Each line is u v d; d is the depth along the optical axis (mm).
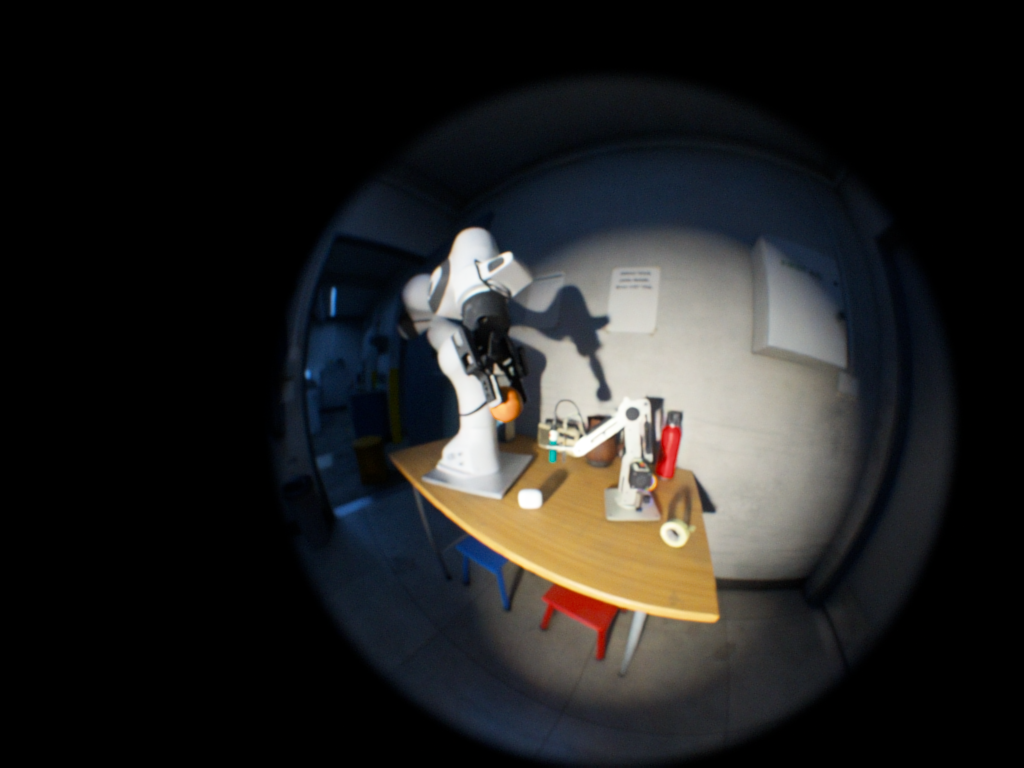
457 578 665
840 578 432
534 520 383
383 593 329
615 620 655
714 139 362
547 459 718
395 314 1530
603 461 696
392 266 1435
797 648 293
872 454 452
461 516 334
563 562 288
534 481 546
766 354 594
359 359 2946
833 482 571
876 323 369
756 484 697
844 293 422
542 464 669
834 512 573
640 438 816
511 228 844
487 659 336
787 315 455
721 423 712
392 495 1011
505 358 256
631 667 424
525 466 610
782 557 683
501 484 472
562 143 559
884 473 352
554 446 428
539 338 885
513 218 830
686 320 691
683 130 378
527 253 838
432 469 474
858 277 356
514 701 196
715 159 435
